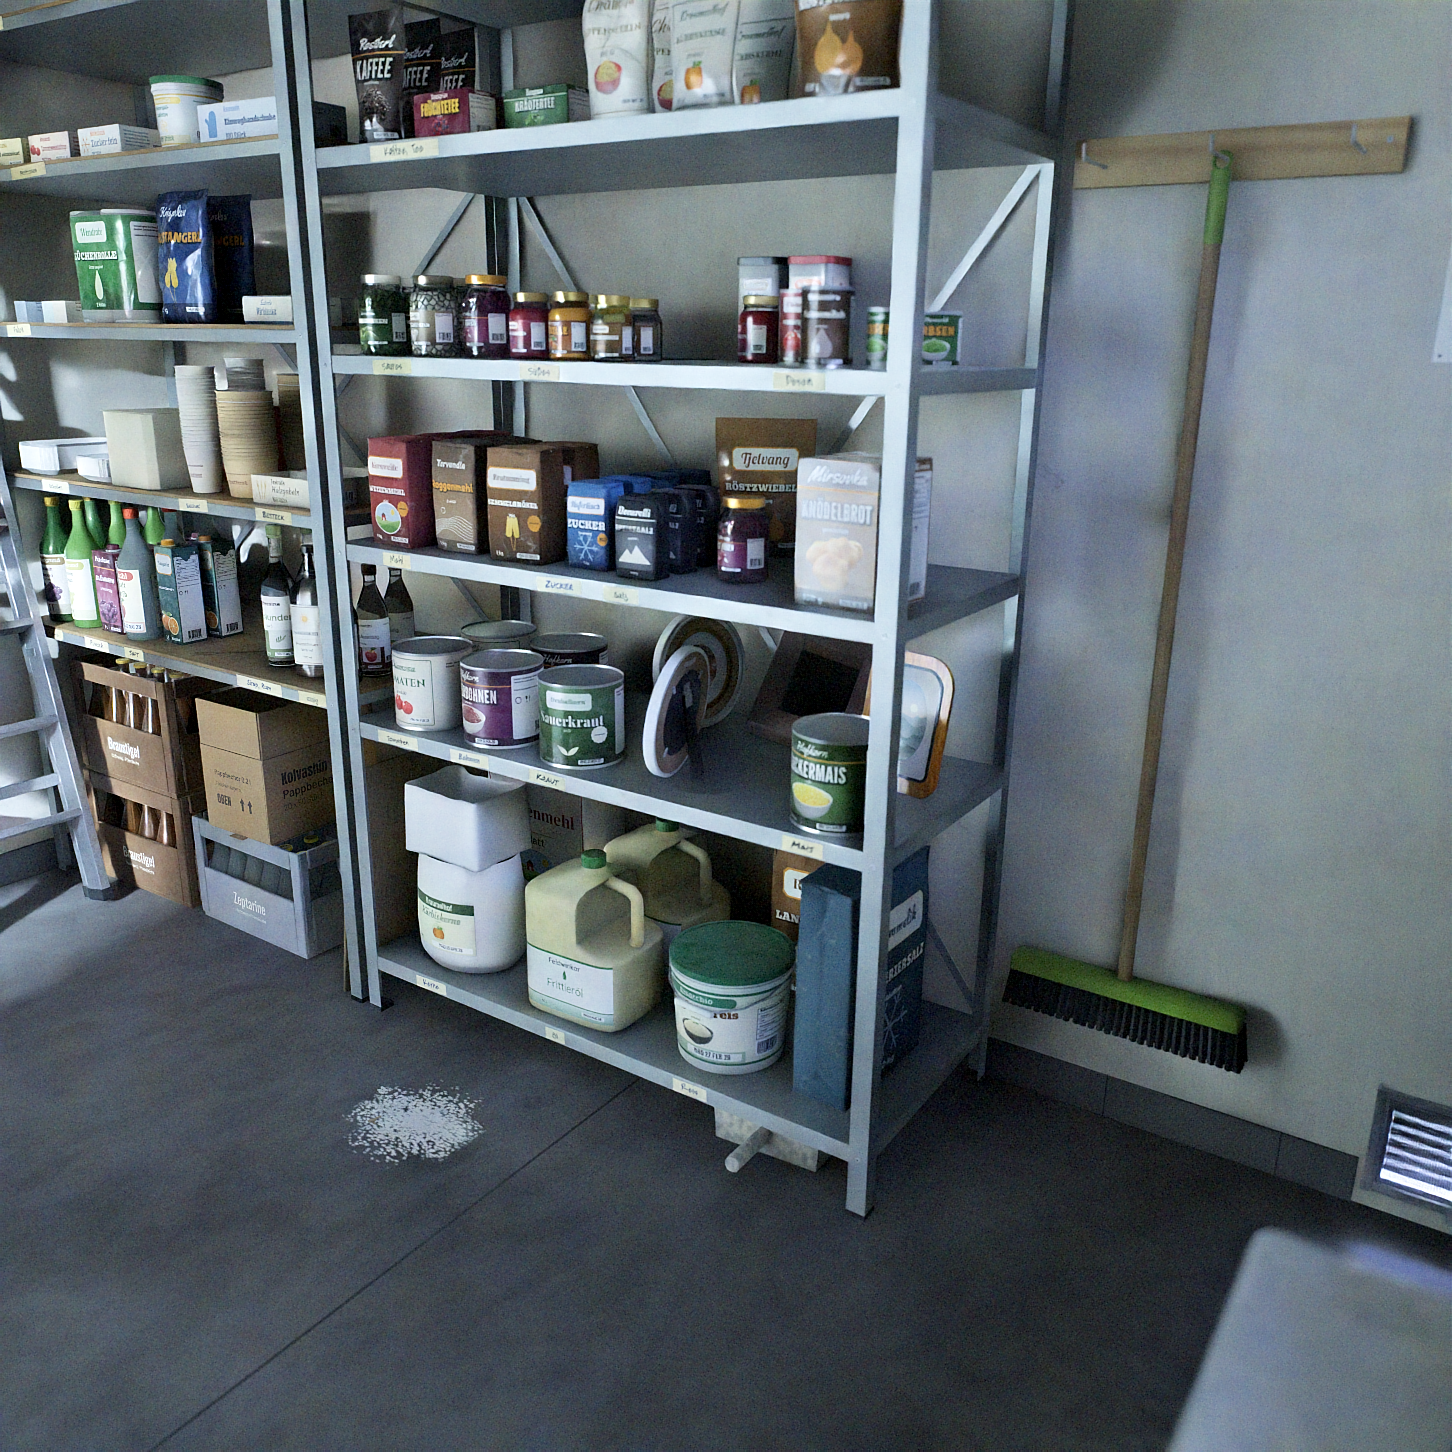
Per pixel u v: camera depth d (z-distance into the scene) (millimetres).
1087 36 1880
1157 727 2011
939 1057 2241
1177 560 1932
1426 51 1655
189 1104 2287
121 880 3214
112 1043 2479
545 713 2174
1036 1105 2325
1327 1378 649
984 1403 1669
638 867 2449
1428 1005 1939
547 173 2149
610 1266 1905
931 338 1826
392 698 3140
